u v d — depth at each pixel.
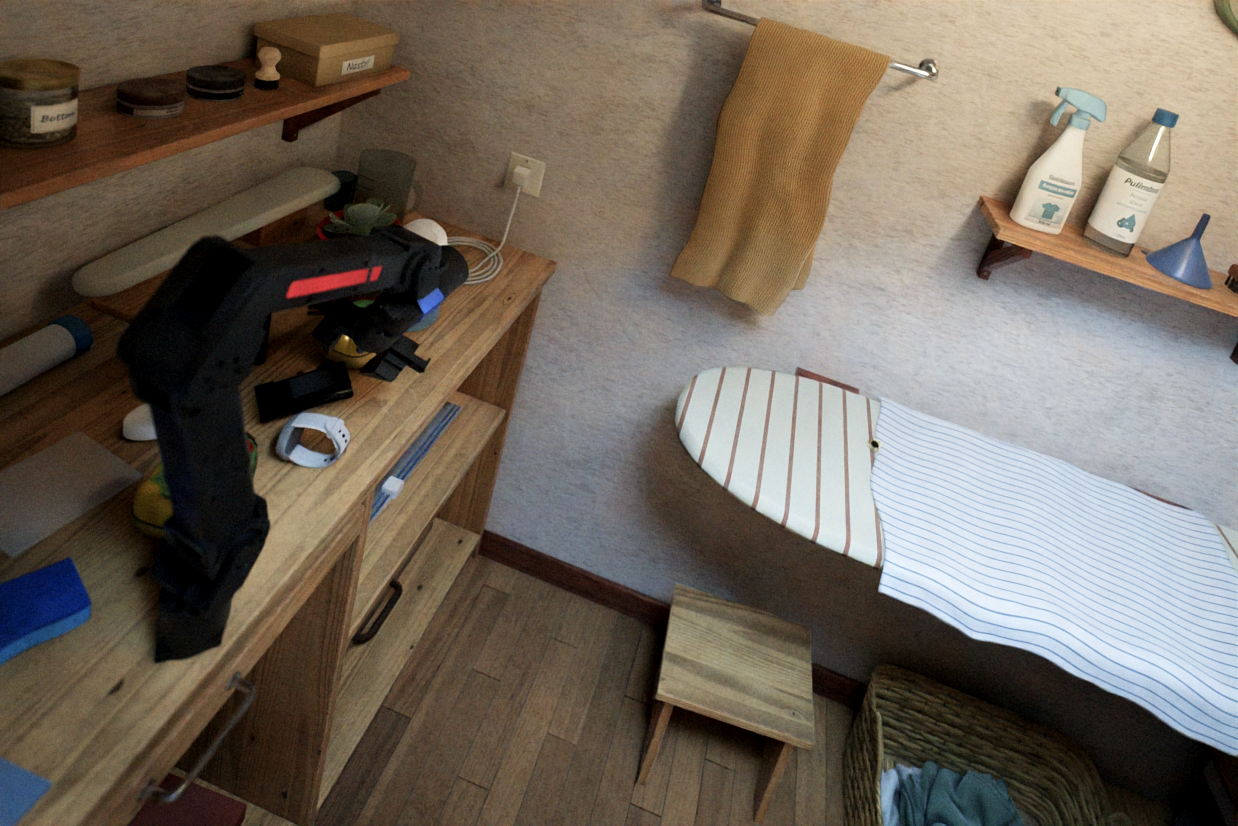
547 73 1.389
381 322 0.810
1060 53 1.208
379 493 1.282
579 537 1.629
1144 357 1.297
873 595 1.518
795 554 1.531
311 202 1.274
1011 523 1.126
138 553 0.725
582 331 1.505
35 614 0.631
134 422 0.829
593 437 1.560
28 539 0.707
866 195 1.326
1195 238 1.147
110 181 1.009
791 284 1.282
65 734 0.581
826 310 1.392
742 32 1.301
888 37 1.255
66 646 0.636
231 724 0.682
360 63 1.234
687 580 1.600
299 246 0.654
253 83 1.095
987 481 1.206
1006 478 1.227
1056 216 1.162
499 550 1.666
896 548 1.009
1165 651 0.967
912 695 1.471
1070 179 1.146
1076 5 1.187
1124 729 1.477
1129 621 1.005
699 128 1.357
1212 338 1.267
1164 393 1.305
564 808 1.274
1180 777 1.478
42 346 0.875
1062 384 1.337
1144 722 1.465
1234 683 0.953
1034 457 1.301
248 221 1.145
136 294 1.043
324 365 0.985
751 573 1.563
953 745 1.476
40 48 0.860
